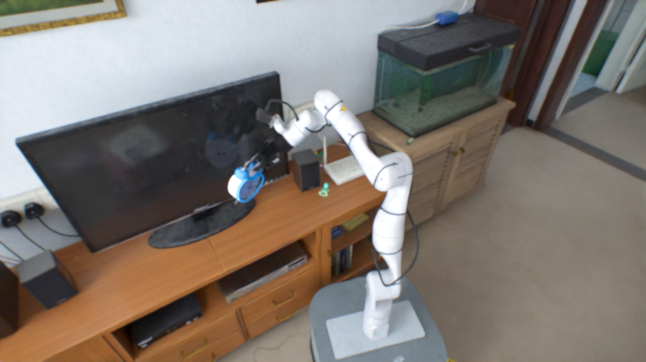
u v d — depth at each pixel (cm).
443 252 200.0
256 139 125.7
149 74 118.7
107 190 105.9
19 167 112.5
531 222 216.6
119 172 104.9
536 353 156.9
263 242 127.5
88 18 100.7
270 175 138.8
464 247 202.6
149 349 123.6
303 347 160.2
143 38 112.0
